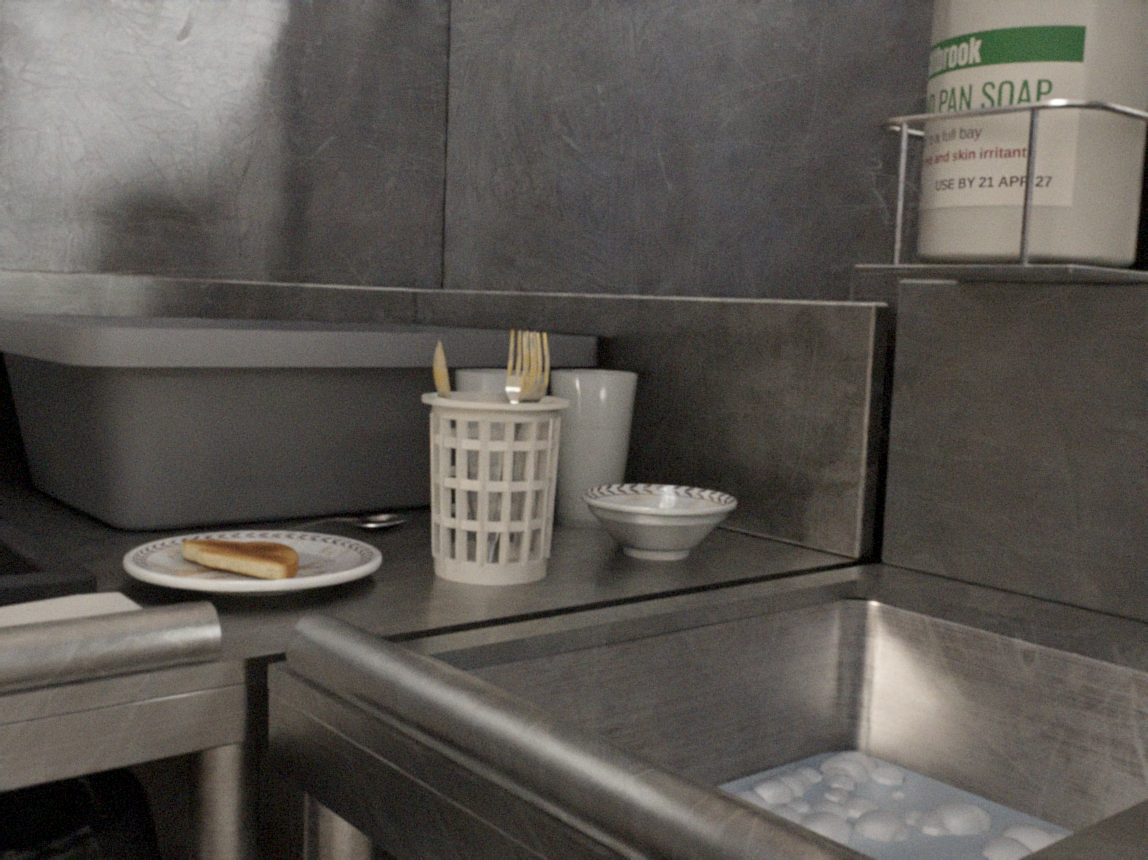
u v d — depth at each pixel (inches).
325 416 43.88
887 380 43.51
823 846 16.17
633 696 32.57
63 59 52.28
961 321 38.18
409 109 63.13
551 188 57.96
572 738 19.83
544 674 30.52
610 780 18.59
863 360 40.80
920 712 36.55
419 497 47.42
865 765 36.39
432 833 22.02
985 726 34.86
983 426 37.72
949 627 35.67
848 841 31.81
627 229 53.90
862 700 38.03
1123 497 34.38
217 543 35.21
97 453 40.76
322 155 60.33
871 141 43.68
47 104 52.06
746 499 45.11
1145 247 36.23
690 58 50.52
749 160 48.21
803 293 46.33
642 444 49.41
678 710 33.72
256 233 58.59
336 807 24.83
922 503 39.53
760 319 44.27
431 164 64.31
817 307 42.22
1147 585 33.94
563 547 41.39
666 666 33.24
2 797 40.00
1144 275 32.39
